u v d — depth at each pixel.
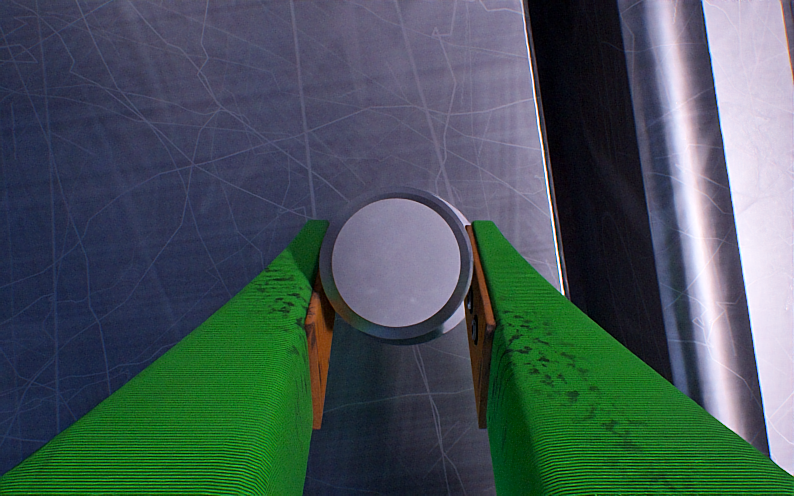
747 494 0.059
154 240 0.154
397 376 0.152
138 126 0.155
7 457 0.153
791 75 0.153
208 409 0.068
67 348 0.154
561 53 0.401
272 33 0.155
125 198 0.154
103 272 0.154
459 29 0.154
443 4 0.154
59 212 0.154
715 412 0.150
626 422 0.067
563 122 0.423
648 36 0.152
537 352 0.078
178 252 0.154
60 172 0.155
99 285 0.154
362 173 0.154
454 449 0.152
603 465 0.062
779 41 0.153
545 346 0.079
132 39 0.155
